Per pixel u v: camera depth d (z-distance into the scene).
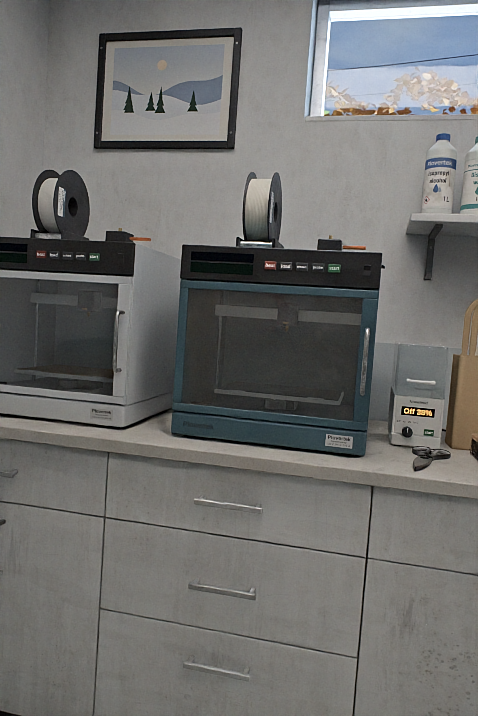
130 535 1.348
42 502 1.395
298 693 1.275
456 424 1.488
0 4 1.821
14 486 1.411
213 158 1.973
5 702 1.446
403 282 1.854
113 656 1.373
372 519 1.221
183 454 1.287
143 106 2.012
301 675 1.272
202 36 1.944
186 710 1.337
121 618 1.363
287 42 1.899
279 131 1.919
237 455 1.261
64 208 1.599
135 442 1.315
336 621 1.249
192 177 1.993
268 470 1.246
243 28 1.929
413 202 1.835
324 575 1.250
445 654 1.201
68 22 2.068
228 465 1.265
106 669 1.379
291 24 1.893
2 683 1.445
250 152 1.944
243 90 1.939
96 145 2.045
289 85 1.904
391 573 1.217
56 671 1.409
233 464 1.262
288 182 1.920
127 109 2.025
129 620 1.359
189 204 2.000
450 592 1.192
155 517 1.331
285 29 1.898
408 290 1.851
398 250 1.852
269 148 1.929
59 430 1.385
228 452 1.279
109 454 1.350
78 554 1.380
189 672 1.331
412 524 1.203
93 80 2.057
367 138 1.857
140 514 1.339
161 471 1.322
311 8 1.876
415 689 1.218
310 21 1.879
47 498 1.392
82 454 1.365
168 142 1.985
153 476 1.327
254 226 1.461
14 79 1.918
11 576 1.425
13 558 1.421
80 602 1.385
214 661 1.316
